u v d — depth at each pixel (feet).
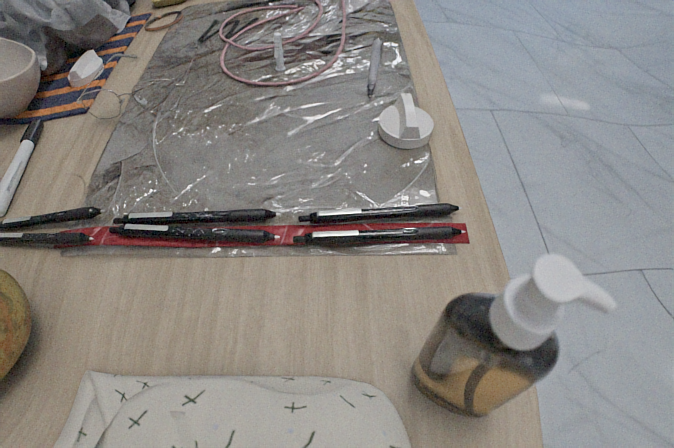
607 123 5.347
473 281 1.013
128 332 0.929
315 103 1.457
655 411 2.965
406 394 0.848
